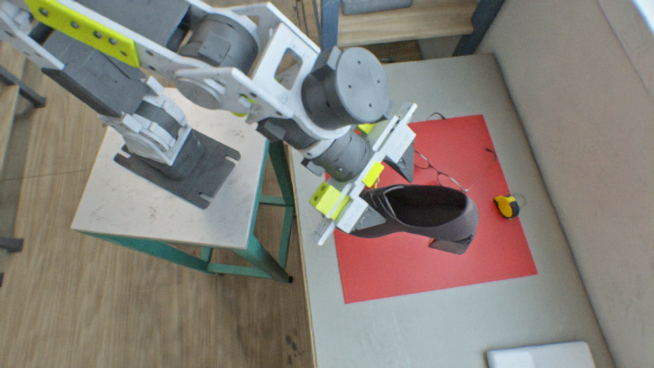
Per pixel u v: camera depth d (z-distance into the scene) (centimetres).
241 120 68.9
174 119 51.0
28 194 154.6
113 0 27.0
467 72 77.4
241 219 61.8
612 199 53.9
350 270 61.5
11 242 142.0
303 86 29.3
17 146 162.9
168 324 136.3
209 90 28.3
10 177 157.3
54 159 160.8
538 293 60.7
